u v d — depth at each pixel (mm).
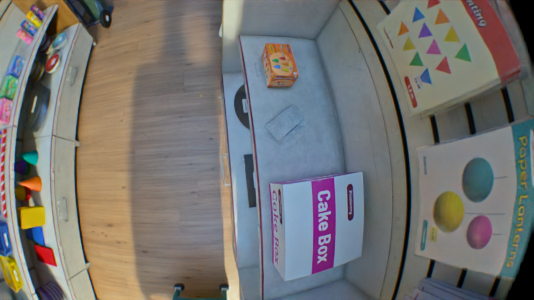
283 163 577
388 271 297
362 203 426
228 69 918
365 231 439
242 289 602
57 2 763
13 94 627
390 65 310
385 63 325
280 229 455
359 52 417
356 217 420
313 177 549
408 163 299
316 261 404
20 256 507
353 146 523
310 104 608
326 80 624
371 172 436
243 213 842
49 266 766
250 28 617
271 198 541
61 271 767
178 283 1080
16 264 484
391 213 338
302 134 591
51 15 758
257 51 640
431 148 155
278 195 473
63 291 739
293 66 538
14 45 677
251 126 603
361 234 412
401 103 300
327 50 587
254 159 594
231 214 1060
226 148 1113
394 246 302
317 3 456
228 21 577
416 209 252
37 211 765
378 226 383
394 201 333
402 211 298
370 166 440
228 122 907
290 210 428
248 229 830
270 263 527
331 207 427
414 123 265
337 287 465
